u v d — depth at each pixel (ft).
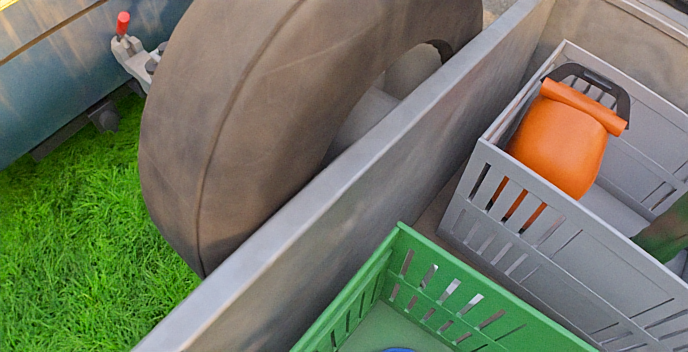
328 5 0.714
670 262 2.060
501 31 1.410
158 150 0.844
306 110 0.783
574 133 1.578
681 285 1.103
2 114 2.667
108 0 2.981
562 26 2.180
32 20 2.481
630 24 1.846
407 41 0.988
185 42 0.770
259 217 0.885
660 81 1.923
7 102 2.654
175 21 3.749
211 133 0.734
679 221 1.564
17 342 2.908
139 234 3.753
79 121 3.667
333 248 1.218
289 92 0.741
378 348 1.796
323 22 0.720
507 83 2.219
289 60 0.716
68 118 3.394
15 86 2.647
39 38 2.661
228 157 0.758
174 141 0.799
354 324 1.713
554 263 1.584
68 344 2.996
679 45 1.701
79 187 3.985
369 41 0.818
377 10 0.775
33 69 2.714
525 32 1.814
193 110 0.754
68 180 3.948
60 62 2.902
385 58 0.945
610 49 2.044
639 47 1.894
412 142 1.250
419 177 1.642
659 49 1.808
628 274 1.284
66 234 3.660
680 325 1.206
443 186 2.365
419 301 1.598
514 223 1.624
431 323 1.707
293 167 0.888
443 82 1.198
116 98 3.936
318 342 1.180
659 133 1.836
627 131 1.996
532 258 1.683
